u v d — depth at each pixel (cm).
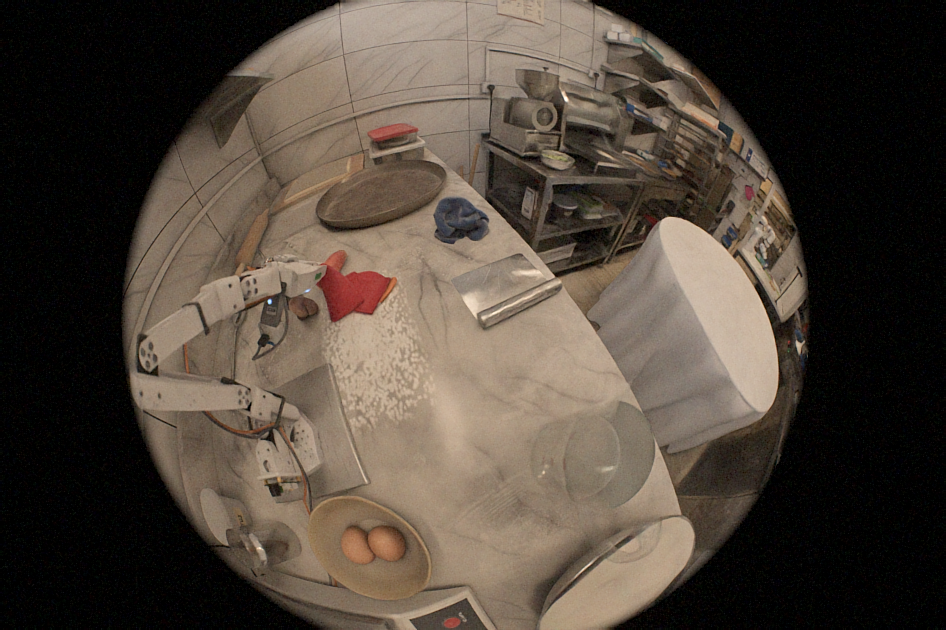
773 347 36.6
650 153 137.4
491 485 22.3
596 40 39.7
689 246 70.6
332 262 37.8
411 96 71.7
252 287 15.7
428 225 47.5
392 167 66.5
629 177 87.6
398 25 31.2
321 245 46.5
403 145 67.6
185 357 9.4
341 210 54.7
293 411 21.6
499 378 29.6
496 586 13.7
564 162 72.0
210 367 27.6
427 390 28.9
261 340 20.7
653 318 76.1
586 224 114.3
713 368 43.4
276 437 17.8
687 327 53.9
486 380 29.5
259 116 40.7
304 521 17.2
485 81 72.9
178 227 18.6
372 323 34.4
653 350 72.4
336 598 7.6
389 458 24.0
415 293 37.4
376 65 49.7
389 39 38.0
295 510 17.9
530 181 129.7
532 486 21.9
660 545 8.5
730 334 44.7
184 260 23.0
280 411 18.7
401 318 34.8
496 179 134.3
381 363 30.9
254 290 16.2
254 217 55.7
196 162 17.8
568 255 143.0
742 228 223.4
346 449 23.0
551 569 14.5
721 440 63.4
